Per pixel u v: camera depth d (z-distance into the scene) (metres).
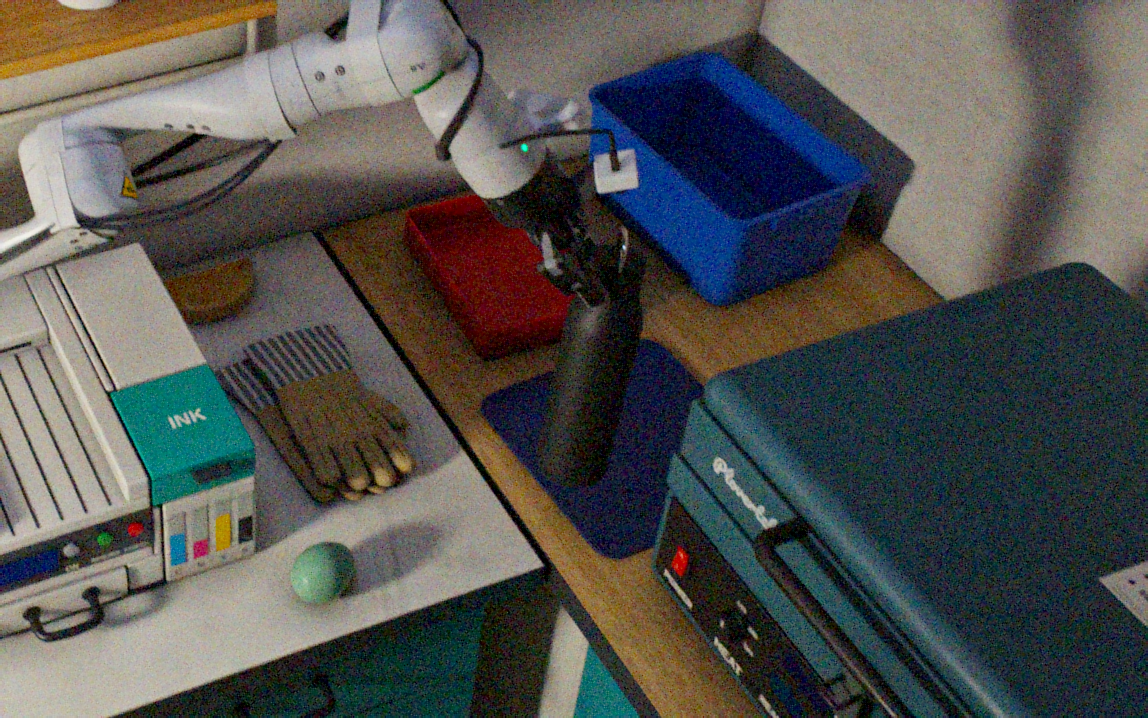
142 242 2.138
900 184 2.127
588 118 2.300
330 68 1.419
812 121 2.256
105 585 1.758
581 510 1.864
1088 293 1.659
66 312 1.873
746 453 1.570
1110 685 1.333
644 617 1.762
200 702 1.731
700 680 1.704
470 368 2.036
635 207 2.182
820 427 1.537
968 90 1.977
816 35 2.203
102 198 1.457
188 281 2.121
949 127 2.021
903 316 1.646
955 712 1.373
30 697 1.707
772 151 2.195
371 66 1.407
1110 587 1.401
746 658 1.643
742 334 2.068
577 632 1.969
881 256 2.167
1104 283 1.669
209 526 1.768
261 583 1.805
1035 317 1.636
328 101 1.435
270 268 2.179
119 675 1.724
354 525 1.861
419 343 2.070
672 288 2.132
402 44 1.391
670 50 2.276
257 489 1.902
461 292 2.130
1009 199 1.962
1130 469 1.494
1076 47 1.815
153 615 1.778
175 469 1.694
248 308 2.124
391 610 1.775
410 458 1.892
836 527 1.464
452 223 2.219
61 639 1.714
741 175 2.262
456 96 1.451
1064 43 1.828
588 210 2.249
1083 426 1.532
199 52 1.984
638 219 2.186
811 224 2.059
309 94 1.432
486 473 1.917
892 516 1.460
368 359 2.052
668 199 2.105
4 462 1.741
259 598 1.791
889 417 1.545
